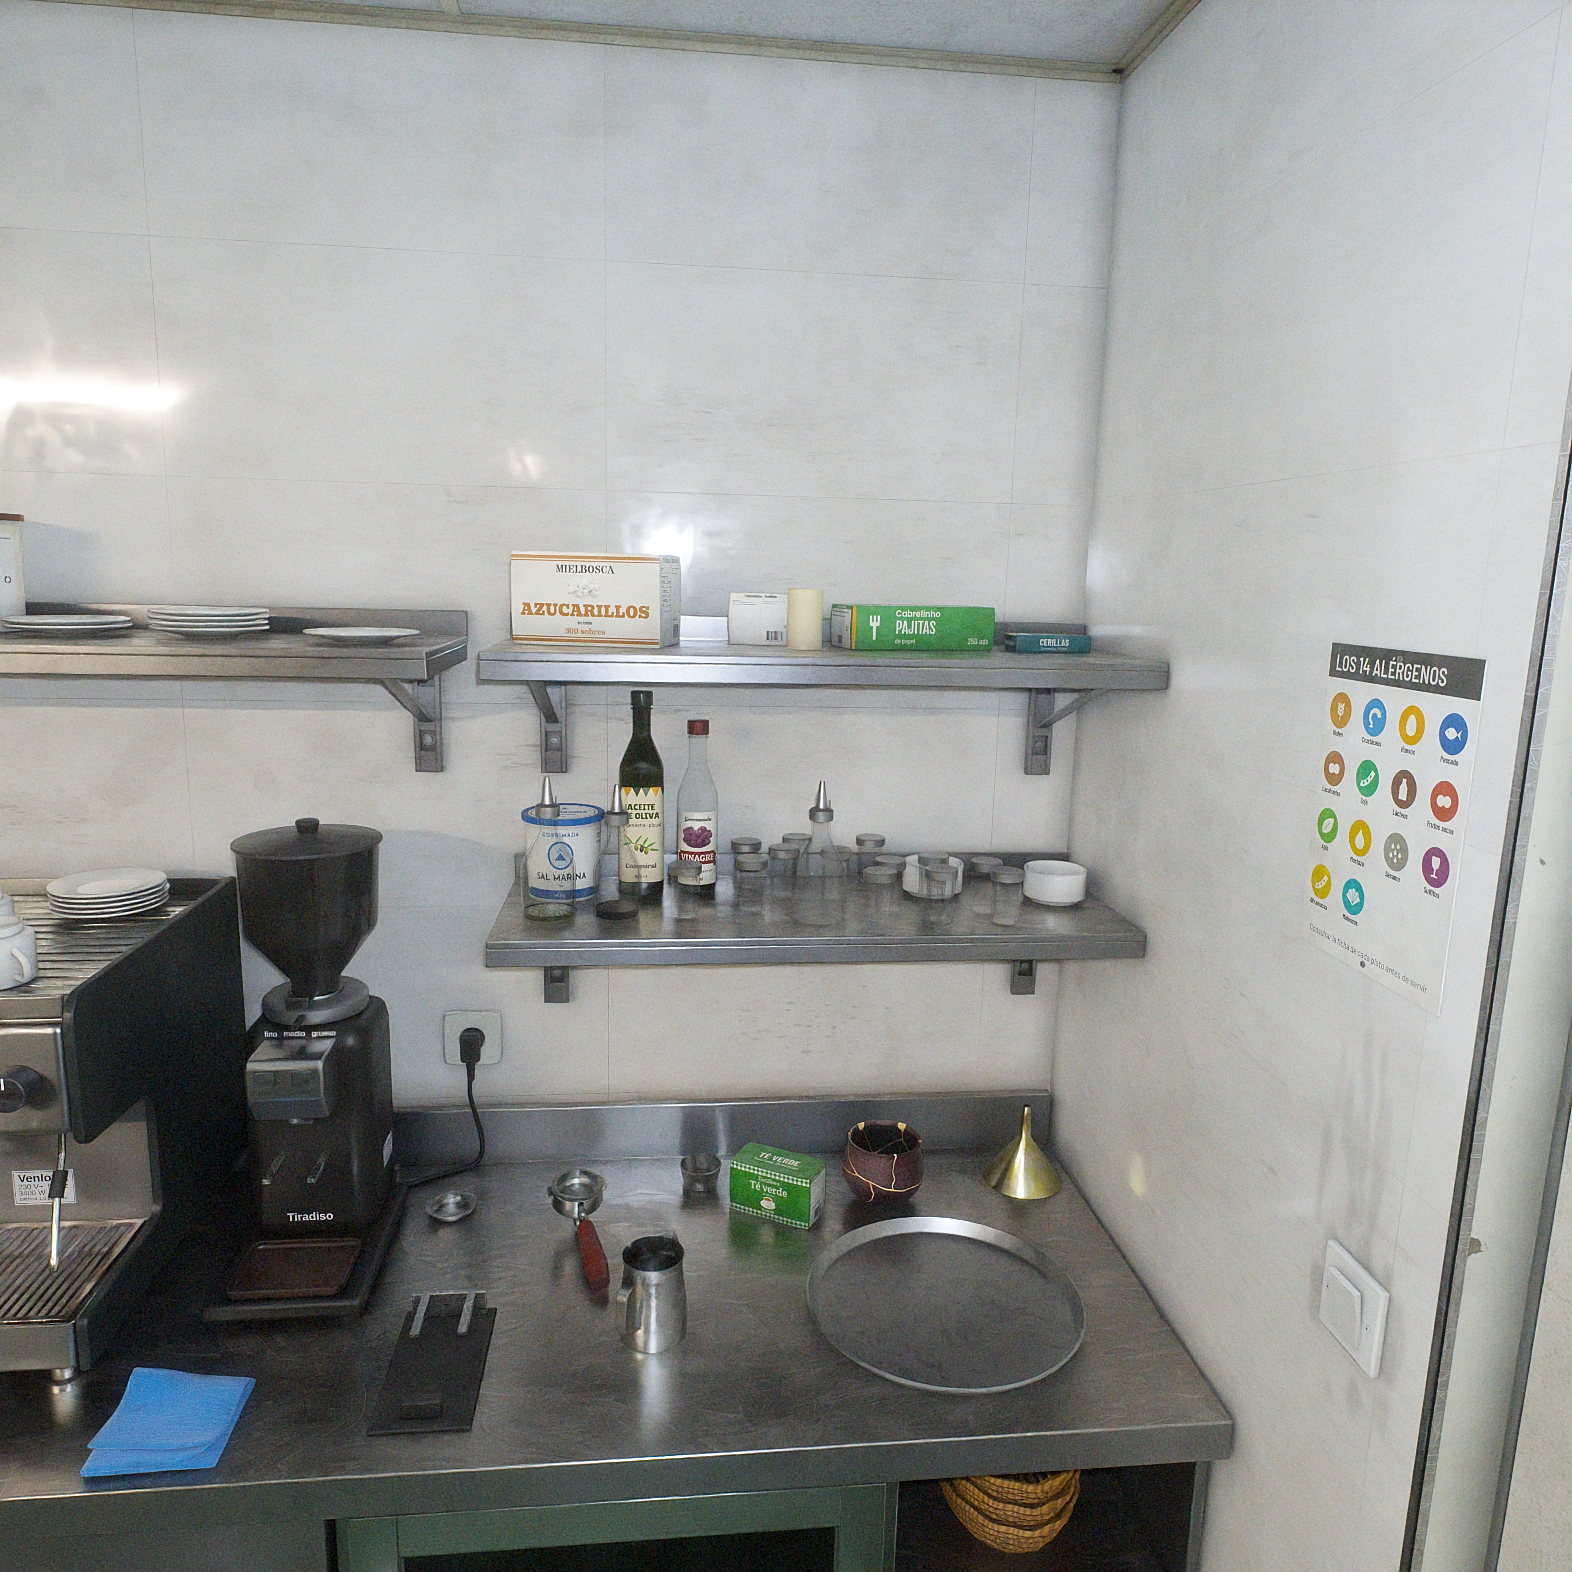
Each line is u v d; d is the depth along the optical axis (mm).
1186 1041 1407
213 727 1641
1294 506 1172
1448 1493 977
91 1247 1347
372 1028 1512
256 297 1544
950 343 1656
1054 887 1619
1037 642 1580
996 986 1851
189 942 1480
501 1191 1704
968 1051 1867
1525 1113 915
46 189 1493
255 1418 1244
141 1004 1343
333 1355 1345
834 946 1473
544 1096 1800
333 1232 1535
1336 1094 1096
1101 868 1679
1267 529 1224
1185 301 1418
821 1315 1437
